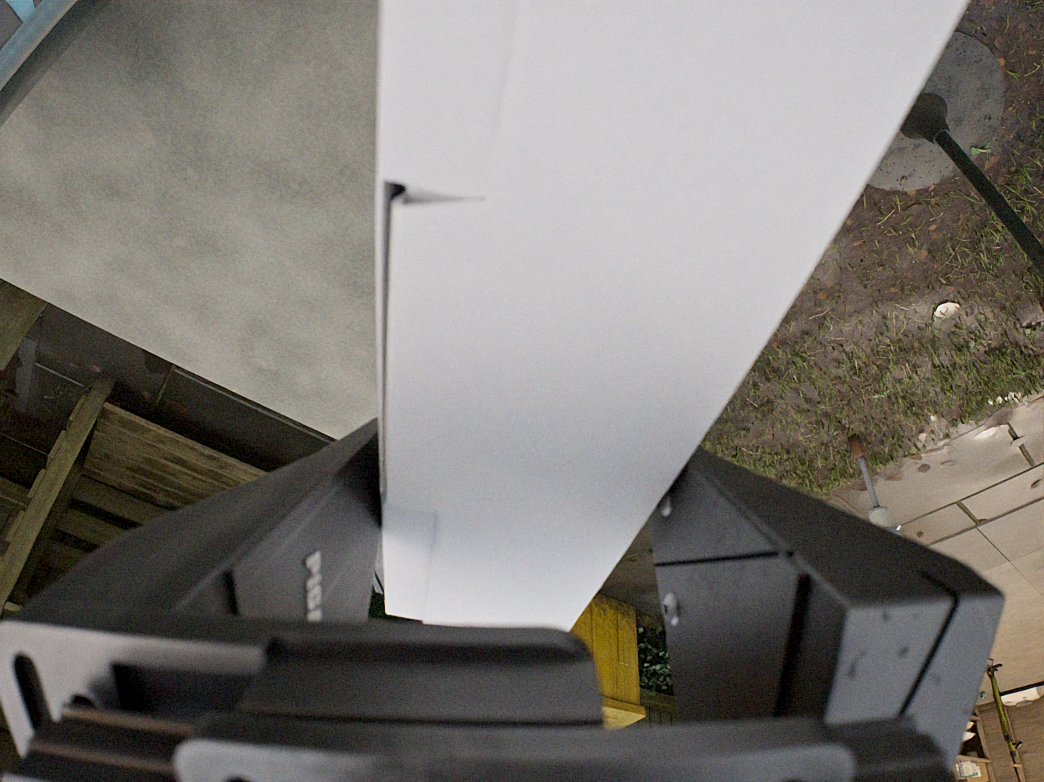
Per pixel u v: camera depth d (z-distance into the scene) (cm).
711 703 9.0
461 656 5.3
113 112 30.1
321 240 36.8
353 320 42.0
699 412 9.1
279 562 7.8
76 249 37.6
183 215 35.5
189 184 33.8
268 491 8.8
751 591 7.7
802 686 6.5
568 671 5.1
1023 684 431.5
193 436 197.0
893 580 6.2
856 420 174.4
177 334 43.7
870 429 177.4
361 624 5.5
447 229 6.7
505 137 5.8
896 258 129.1
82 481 201.8
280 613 7.7
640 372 8.4
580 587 14.3
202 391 178.1
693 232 6.6
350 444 11.2
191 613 5.5
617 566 256.2
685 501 10.4
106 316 42.5
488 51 5.2
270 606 7.5
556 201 6.4
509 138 5.8
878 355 152.2
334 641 5.3
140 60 27.9
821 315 143.9
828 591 6.1
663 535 11.7
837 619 5.9
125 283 39.9
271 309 41.5
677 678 10.7
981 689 434.8
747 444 185.9
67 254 37.9
